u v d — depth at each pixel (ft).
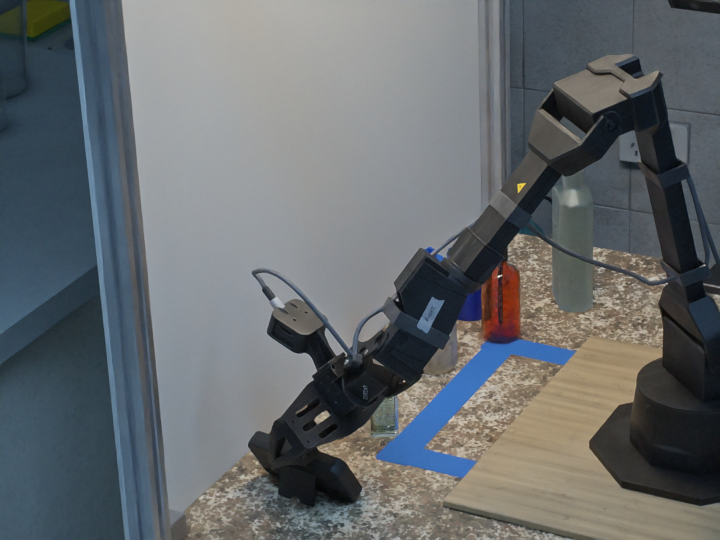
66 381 7.679
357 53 7.805
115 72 6.243
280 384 7.704
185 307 7.017
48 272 7.529
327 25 7.563
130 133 6.368
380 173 8.142
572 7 12.192
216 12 6.880
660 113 6.731
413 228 8.491
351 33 7.736
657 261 8.838
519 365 8.073
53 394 7.618
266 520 7.165
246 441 7.548
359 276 8.130
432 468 7.422
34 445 7.564
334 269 7.933
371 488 7.321
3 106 9.005
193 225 6.974
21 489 7.538
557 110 6.870
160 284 6.853
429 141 8.486
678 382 7.297
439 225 8.709
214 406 7.301
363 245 8.116
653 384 7.291
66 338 7.633
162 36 6.619
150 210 6.725
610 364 7.994
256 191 7.308
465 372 8.039
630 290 8.607
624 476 7.220
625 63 6.788
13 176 8.322
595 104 6.613
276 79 7.301
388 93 8.087
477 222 6.814
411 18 8.154
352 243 8.030
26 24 9.693
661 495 7.148
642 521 7.021
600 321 8.373
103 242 6.493
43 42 9.712
